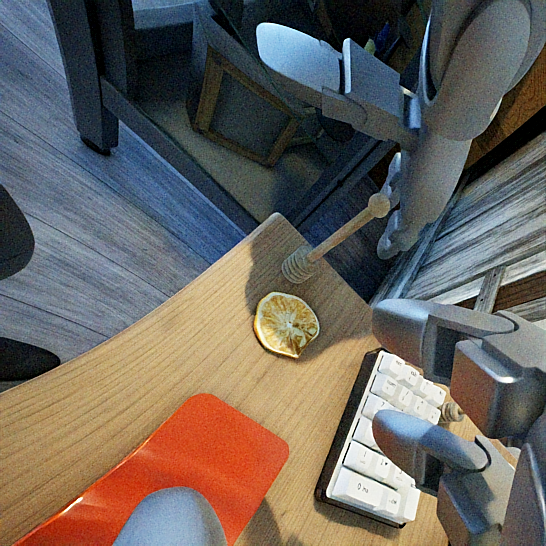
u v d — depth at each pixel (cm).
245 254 23.7
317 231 136.4
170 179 104.7
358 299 30.0
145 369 18.7
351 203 153.3
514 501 6.6
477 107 19.9
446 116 20.5
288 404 23.4
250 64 79.6
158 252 97.6
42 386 17.0
